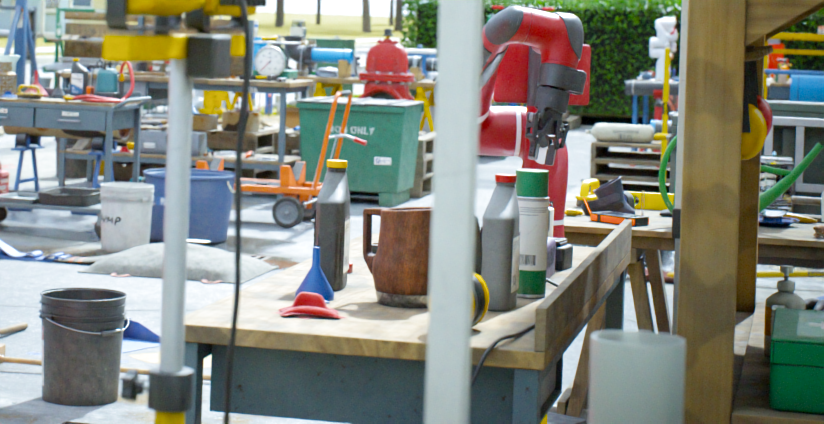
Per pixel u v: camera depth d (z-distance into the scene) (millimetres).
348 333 3218
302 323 3304
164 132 14411
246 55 2034
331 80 17038
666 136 8304
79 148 14535
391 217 3528
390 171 13880
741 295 4296
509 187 3578
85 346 6683
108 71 11780
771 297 3611
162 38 1937
